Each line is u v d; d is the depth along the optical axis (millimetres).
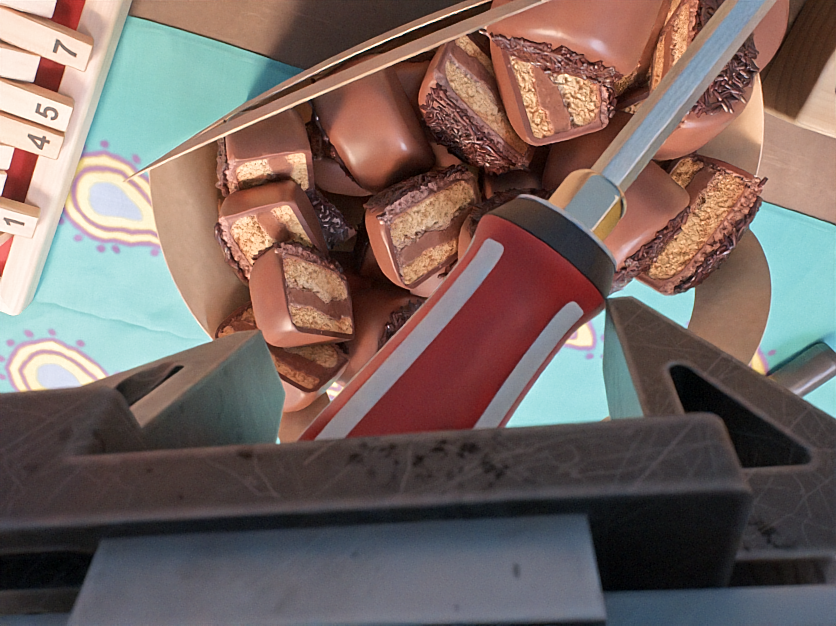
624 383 98
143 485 58
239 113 226
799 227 325
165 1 274
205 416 89
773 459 85
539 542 51
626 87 242
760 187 217
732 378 90
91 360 351
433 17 230
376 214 216
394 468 55
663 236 208
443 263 237
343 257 287
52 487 59
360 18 279
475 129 221
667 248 225
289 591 51
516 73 212
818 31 265
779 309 345
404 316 261
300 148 217
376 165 232
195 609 51
